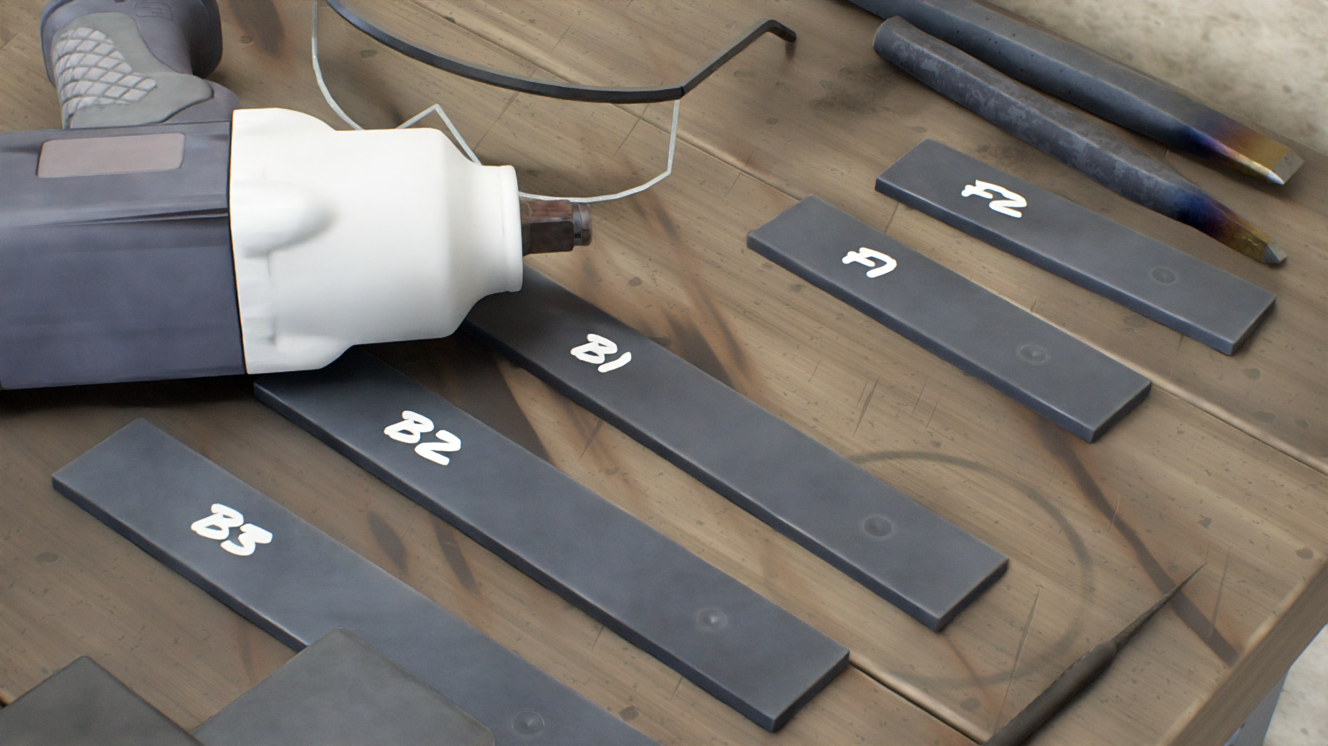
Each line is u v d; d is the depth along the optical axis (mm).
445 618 630
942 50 859
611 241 778
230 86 834
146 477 664
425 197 677
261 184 669
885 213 803
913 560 662
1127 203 820
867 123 846
